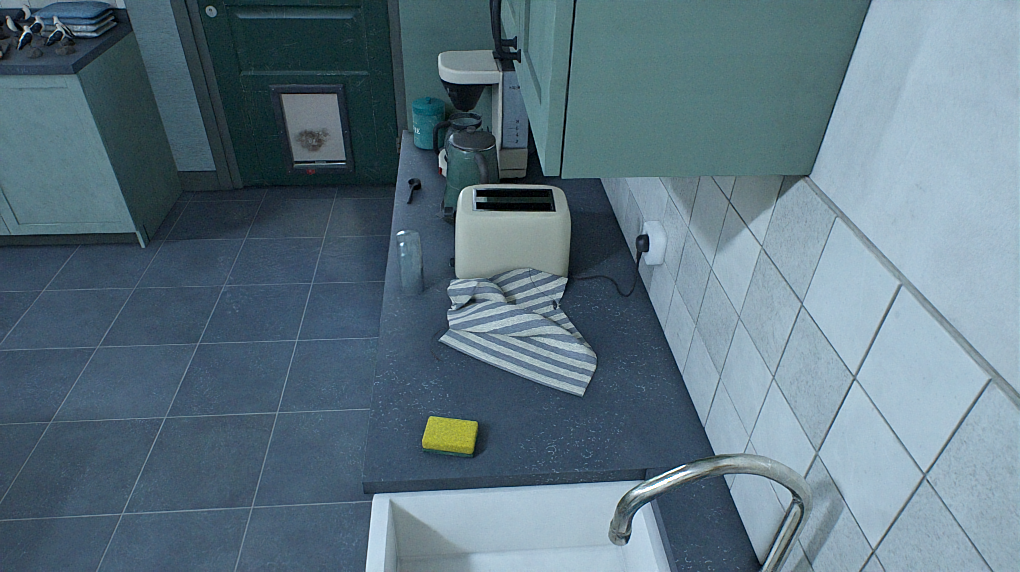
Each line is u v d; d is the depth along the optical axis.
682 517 1.030
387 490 1.088
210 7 3.108
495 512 1.137
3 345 2.629
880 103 0.679
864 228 0.712
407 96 2.111
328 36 3.241
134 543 1.951
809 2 0.683
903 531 0.650
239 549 1.942
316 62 3.315
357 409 2.396
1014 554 0.519
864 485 0.711
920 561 0.627
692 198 1.197
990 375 0.543
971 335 0.568
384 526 1.046
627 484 1.120
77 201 3.019
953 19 0.578
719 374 1.097
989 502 0.543
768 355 0.922
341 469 2.180
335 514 2.044
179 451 2.226
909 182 0.639
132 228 3.118
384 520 1.055
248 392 2.451
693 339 1.212
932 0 0.602
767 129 0.769
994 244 0.541
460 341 1.346
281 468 2.179
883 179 0.678
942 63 0.592
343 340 2.697
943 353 0.590
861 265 0.704
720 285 1.085
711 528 1.015
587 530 1.193
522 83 0.991
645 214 1.494
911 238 0.639
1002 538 0.531
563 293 1.492
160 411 2.367
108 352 2.610
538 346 1.340
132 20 3.125
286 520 2.023
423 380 1.260
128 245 3.225
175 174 3.583
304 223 3.425
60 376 2.498
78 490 2.094
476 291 1.419
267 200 3.610
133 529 1.987
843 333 0.741
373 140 3.591
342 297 2.927
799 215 0.829
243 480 2.137
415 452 1.121
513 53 1.001
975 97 0.556
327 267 3.111
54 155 2.875
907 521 0.644
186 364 2.564
